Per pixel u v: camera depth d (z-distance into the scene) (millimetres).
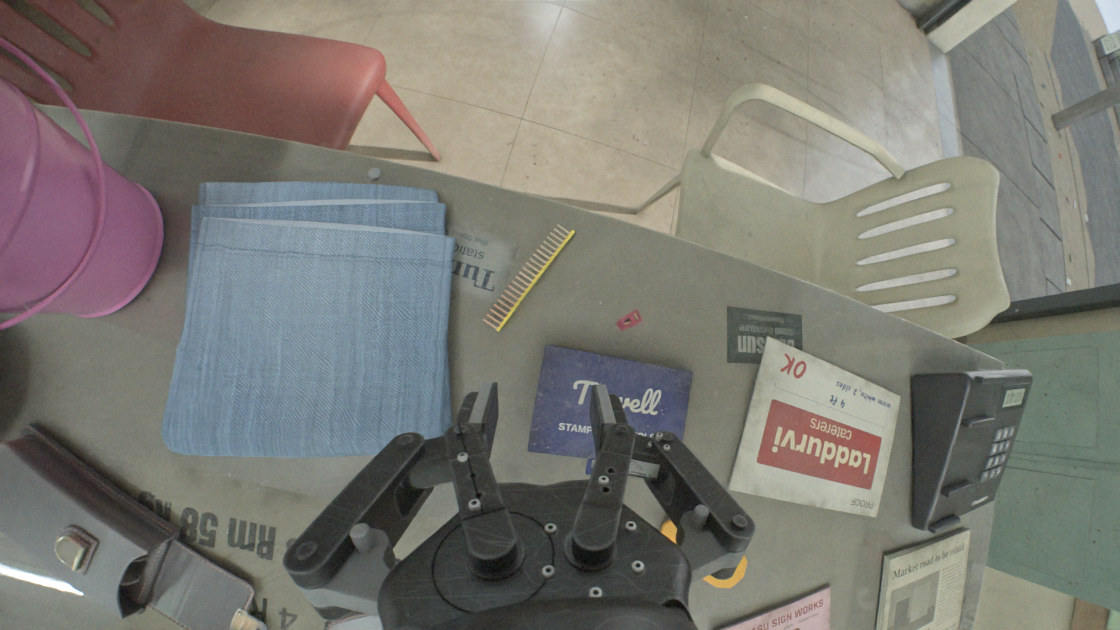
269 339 183
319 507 199
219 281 171
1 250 73
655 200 1035
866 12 1816
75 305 123
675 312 298
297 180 200
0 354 115
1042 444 1006
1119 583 720
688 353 301
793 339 341
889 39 1876
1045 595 1162
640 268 289
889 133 1757
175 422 151
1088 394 898
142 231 146
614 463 119
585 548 85
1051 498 945
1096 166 3802
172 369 167
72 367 139
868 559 370
